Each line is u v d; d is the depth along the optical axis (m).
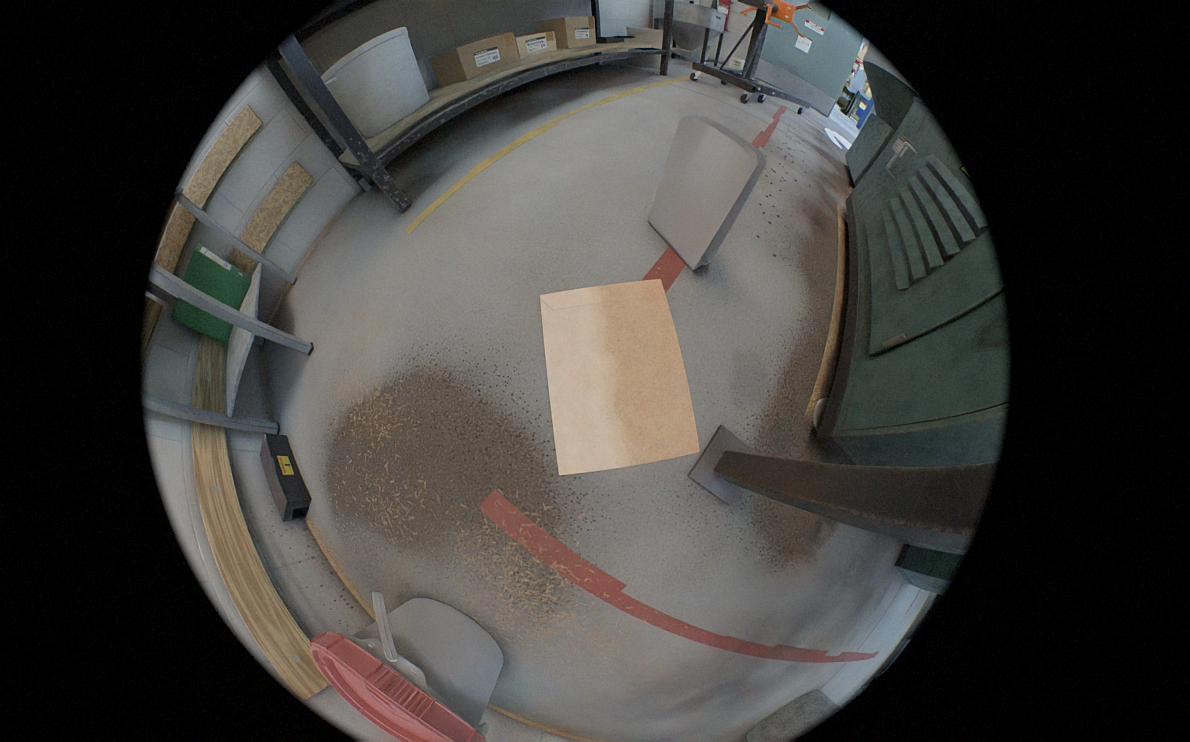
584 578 0.311
